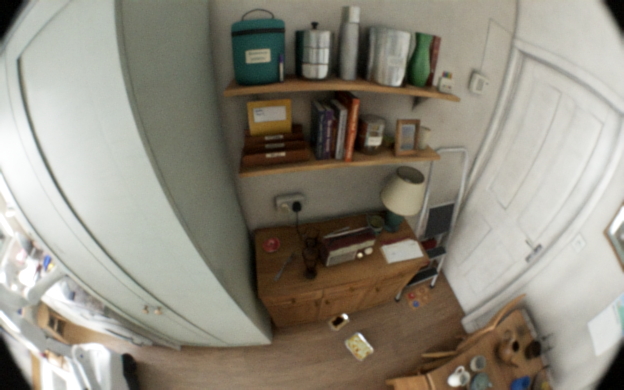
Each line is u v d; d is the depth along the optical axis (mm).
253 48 490
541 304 633
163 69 281
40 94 104
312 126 808
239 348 1253
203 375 1022
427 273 1563
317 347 1311
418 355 1200
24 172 139
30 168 148
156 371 922
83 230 296
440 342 1253
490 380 478
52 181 198
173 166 344
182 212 368
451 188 1420
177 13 284
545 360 395
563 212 603
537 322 617
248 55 501
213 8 493
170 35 280
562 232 587
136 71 200
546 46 458
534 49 547
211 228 540
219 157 712
